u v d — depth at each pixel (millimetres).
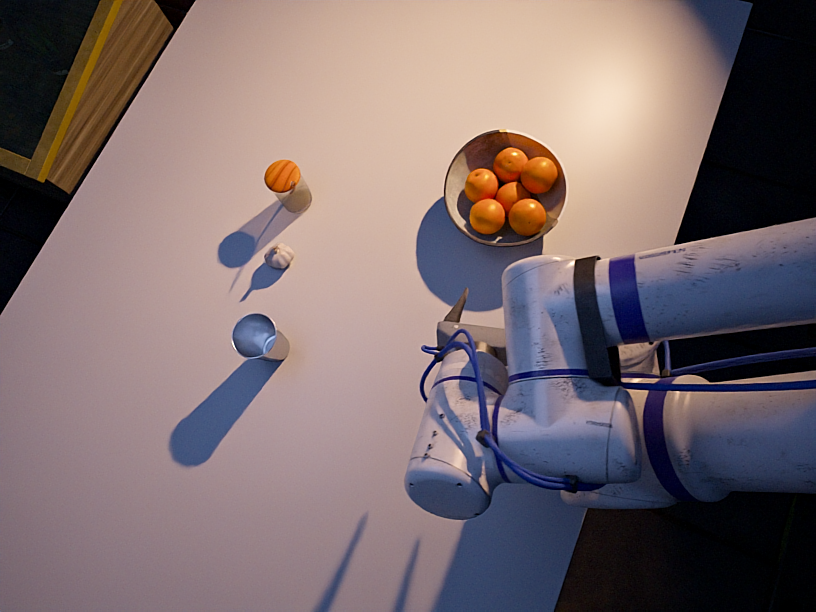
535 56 1231
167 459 1062
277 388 1078
